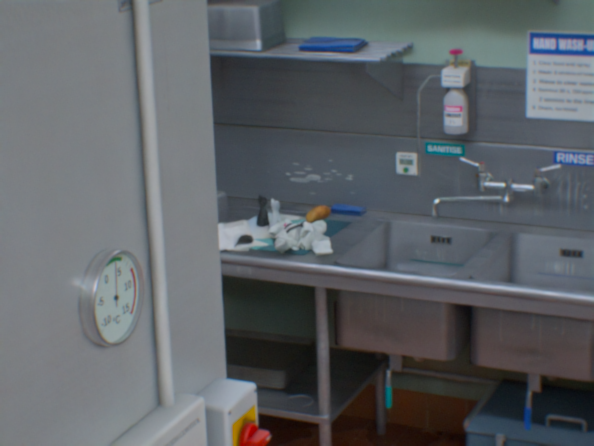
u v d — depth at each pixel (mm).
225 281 5348
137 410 1604
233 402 1706
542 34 4512
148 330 1611
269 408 4624
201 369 1746
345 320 4417
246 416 1736
